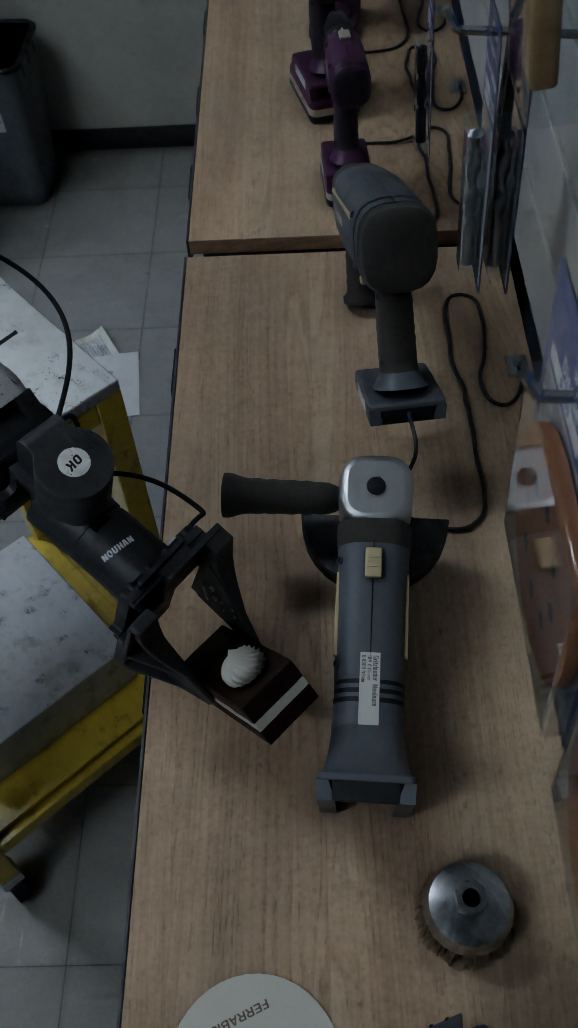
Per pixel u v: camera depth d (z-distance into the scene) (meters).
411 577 0.867
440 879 0.722
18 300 1.126
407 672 0.865
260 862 0.770
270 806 0.797
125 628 0.777
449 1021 0.554
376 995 0.710
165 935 0.740
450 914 0.705
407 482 0.828
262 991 0.713
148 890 0.761
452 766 0.811
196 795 0.805
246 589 0.924
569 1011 0.698
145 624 0.698
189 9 2.622
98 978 1.556
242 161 1.344
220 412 1.063
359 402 1.064
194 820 0.793
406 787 0.705
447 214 1.255
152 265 2.616
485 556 0.936
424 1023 0.697
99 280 2.588
